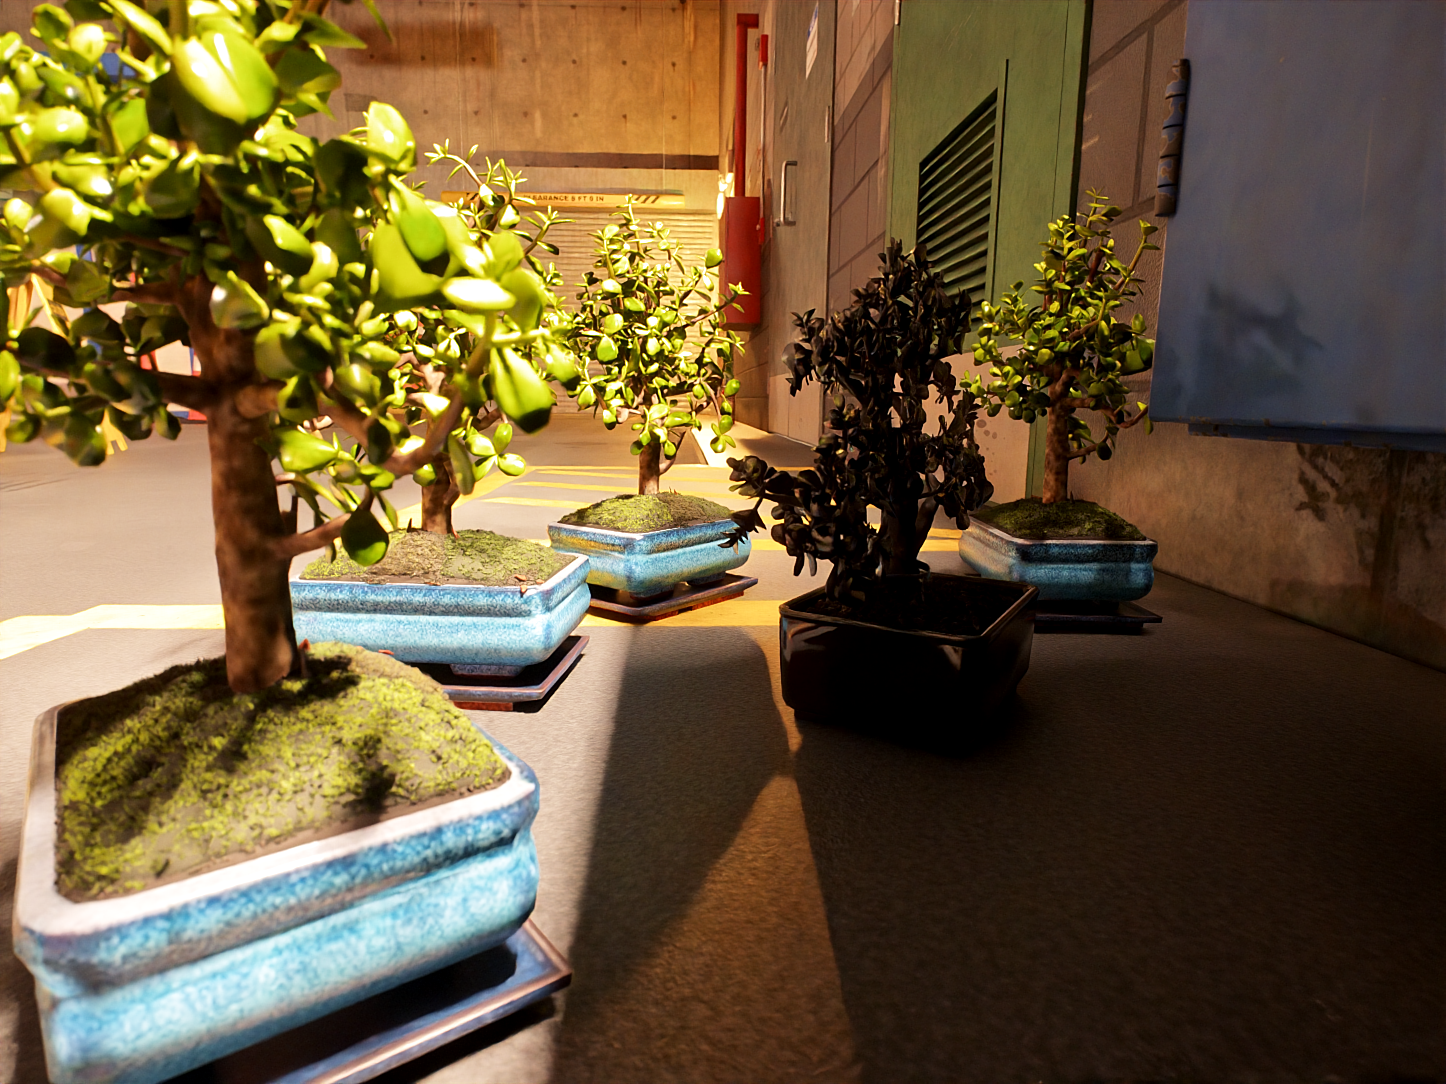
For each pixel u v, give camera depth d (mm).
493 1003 234
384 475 233
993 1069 233
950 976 270
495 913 231
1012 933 292
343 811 210
